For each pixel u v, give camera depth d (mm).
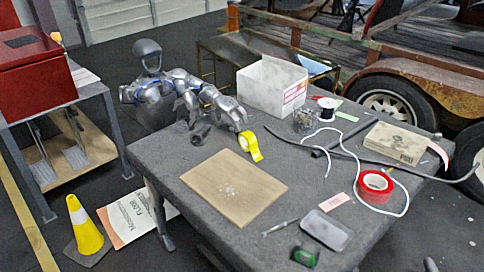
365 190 1154
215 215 1139
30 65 1806
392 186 1159
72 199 1838
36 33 2092
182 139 1501
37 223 2273
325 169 1312
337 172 1296
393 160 1346
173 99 1608
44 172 2368
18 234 2202
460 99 2099
